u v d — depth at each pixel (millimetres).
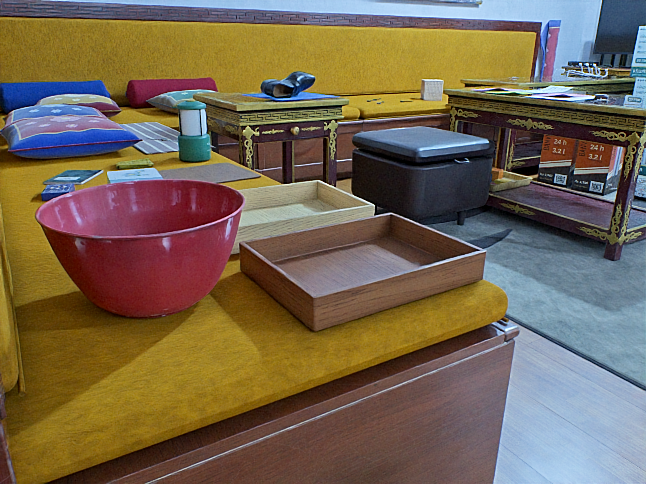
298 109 2102
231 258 961
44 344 685
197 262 694
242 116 1988
